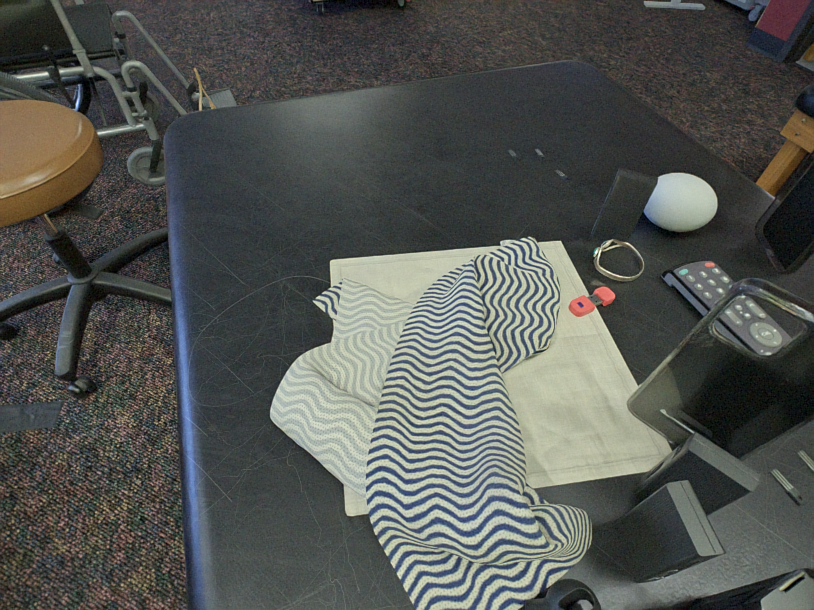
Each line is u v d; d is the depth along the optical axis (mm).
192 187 571
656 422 371
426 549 312
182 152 620
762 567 316
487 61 2610
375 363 397
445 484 308
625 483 350
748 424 312
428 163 615
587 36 2889
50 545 986
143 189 1776
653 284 485
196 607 300
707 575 312
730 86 2496
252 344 422
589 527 313
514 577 306
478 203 563
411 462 321
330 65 2518
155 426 1164
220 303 454
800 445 374
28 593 930
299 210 545
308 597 298
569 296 469
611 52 2741
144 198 1742
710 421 332
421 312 432
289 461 354
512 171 609
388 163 612
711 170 627
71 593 932
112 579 950
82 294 1243
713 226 548
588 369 414
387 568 309
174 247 513
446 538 287
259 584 303
